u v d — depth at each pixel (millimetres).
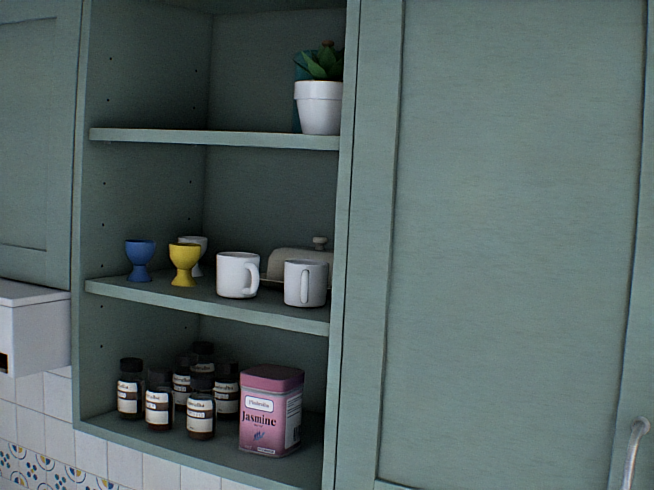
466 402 984
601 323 901
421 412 1013
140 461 1675
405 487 1022
